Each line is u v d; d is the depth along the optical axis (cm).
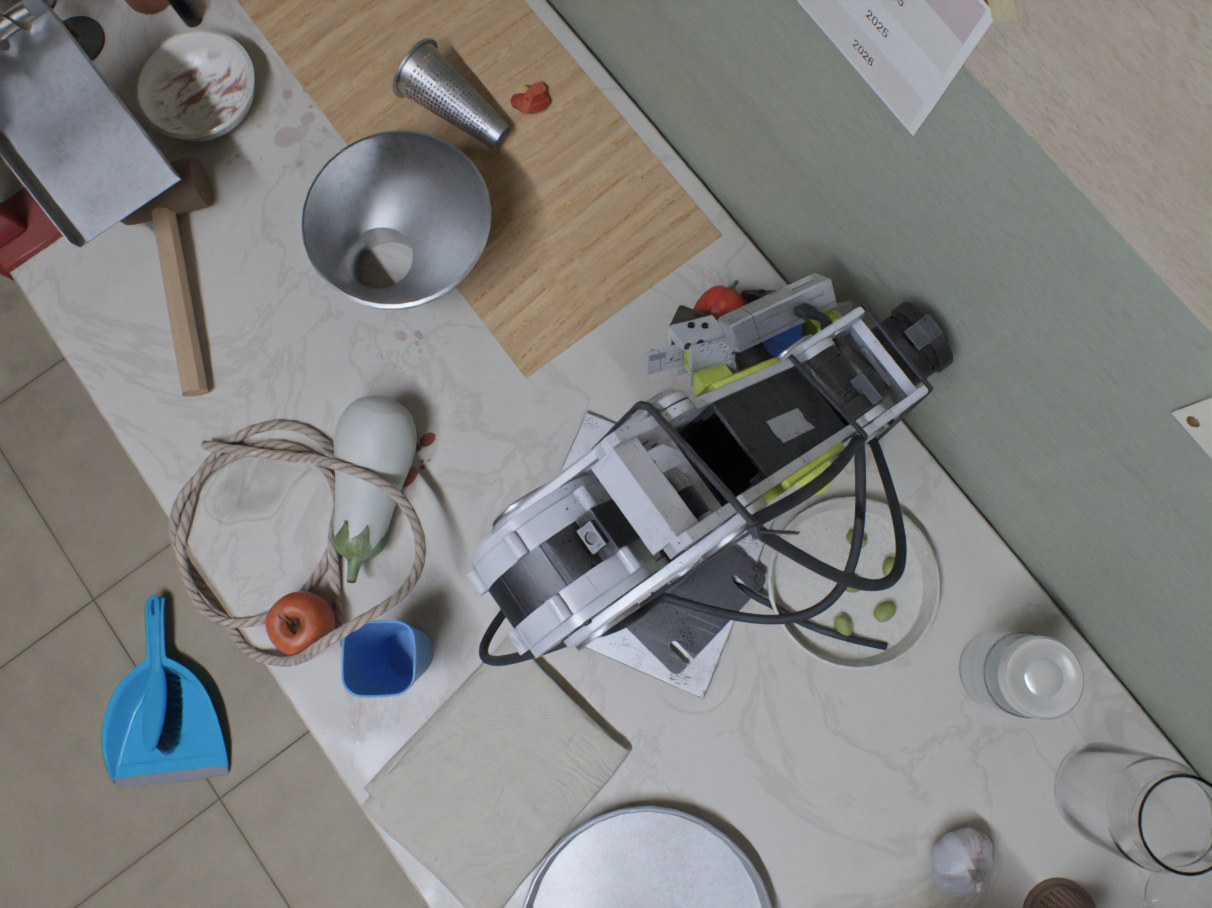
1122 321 50.4
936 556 83.0
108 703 167.2
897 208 63.2
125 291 88.9
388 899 160.2
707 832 78.5
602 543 41.8
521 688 79.8
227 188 90.8
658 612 80.5
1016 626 81.7
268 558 83.8
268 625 77.4
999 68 46.0
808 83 62.6
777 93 67.2
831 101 61.6
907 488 84.2
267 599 83.1
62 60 77.5
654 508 39.1
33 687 167.9
